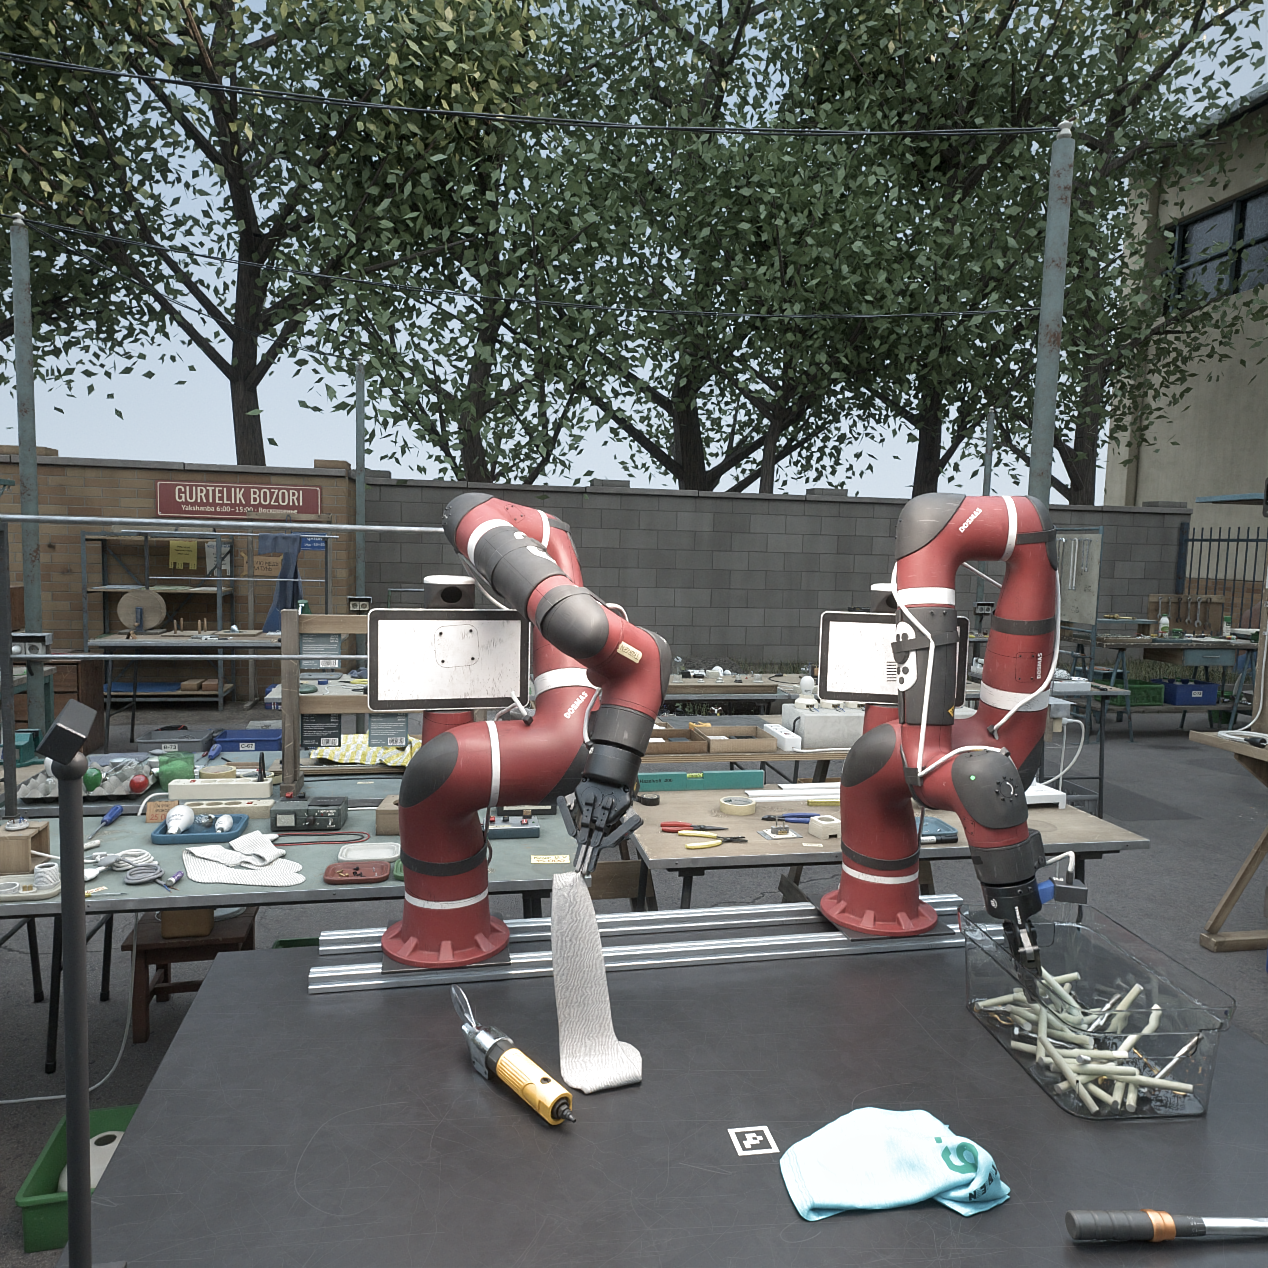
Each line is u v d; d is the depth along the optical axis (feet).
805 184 34.399
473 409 28.614
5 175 31.296
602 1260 3.077
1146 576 36.027
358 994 4.794
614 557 31.971
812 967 5.237
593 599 4.238
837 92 34.694
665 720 10.463
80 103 29.396
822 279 29.435
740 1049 4.370
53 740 2.526
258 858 6.591
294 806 7.355
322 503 26.403
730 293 34.567
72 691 19.402
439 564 30.867
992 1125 3.855
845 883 5.654
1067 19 31.685
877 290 32.160
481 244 34.392
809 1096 4.015
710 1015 4.674
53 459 24.910
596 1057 4.130
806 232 32.536
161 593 25.819
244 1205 3.288
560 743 4.817
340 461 26.576
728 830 7.314
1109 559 35.650
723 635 32.986
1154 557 36.015
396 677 4.877
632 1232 3.204
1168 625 25.371
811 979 5.092
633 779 4.294
